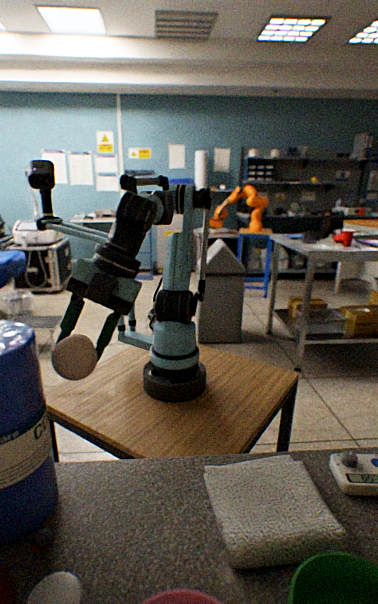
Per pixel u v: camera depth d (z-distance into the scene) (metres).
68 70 4.241
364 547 0.439
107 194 5.142
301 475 0.517
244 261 5.275
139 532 0.456
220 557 0.426
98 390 0.883
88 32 3.866
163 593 0.331
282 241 2.757
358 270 4.523
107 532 0.456
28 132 4.799
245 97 4.845
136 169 5.056
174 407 0.818
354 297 4.386
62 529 0.460
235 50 4.091
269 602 0.381
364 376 2.576
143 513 0.483
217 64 4.267
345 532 0.427
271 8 3.349
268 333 3.290
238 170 5.159
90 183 5.073
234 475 0.518
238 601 0.382
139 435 0.726
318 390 2.400
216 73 4.362
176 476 0.545
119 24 3.690
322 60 4.188
